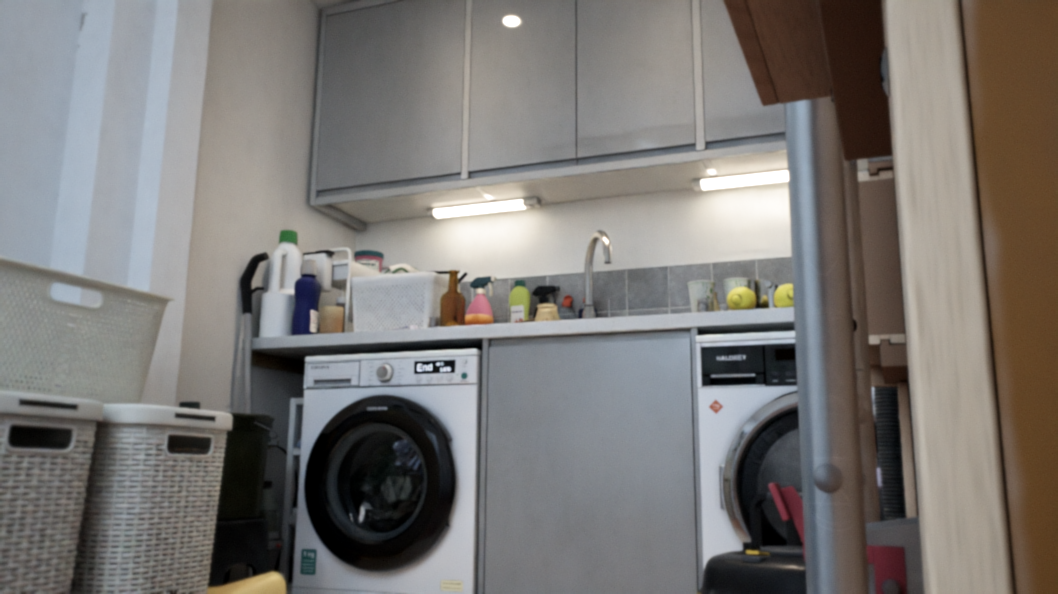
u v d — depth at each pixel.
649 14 2.911
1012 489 0.114
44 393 1.729
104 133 2.368
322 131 3.305
